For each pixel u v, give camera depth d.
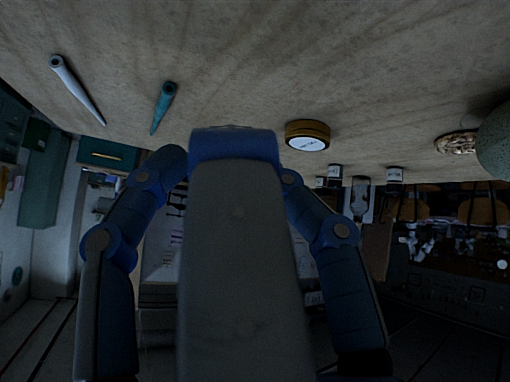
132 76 0.156
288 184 0.094
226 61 0.133
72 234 3.792
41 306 3.044
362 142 0.234
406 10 0.071
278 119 0.215
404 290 7.061
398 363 3.290
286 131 0.222
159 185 0.089
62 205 3.587
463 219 1.335
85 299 0.051
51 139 2.988
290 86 0.153
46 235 3.392
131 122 0.269
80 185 3.923
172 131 0.293
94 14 0.089
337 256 0.074
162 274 2.716
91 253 0.061
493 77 0.087
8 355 1.737
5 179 2.164
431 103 0.132
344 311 0.063
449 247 5.962
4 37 0.093
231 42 0.114
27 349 1.989
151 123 0.268
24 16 0.080
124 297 0.059
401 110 0.152
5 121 1.563
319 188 0.442
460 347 3.631
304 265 4.044
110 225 0.069
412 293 6.769
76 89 0.160
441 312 5.709
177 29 0.105
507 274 4.271
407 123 0.169
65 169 3.617
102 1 0.081
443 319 5.262
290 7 0.085
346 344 0.057
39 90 0.176
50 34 0.099
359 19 0.083
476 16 0.060
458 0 0.057
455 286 5.534
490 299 4.549
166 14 0.093
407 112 0.152
